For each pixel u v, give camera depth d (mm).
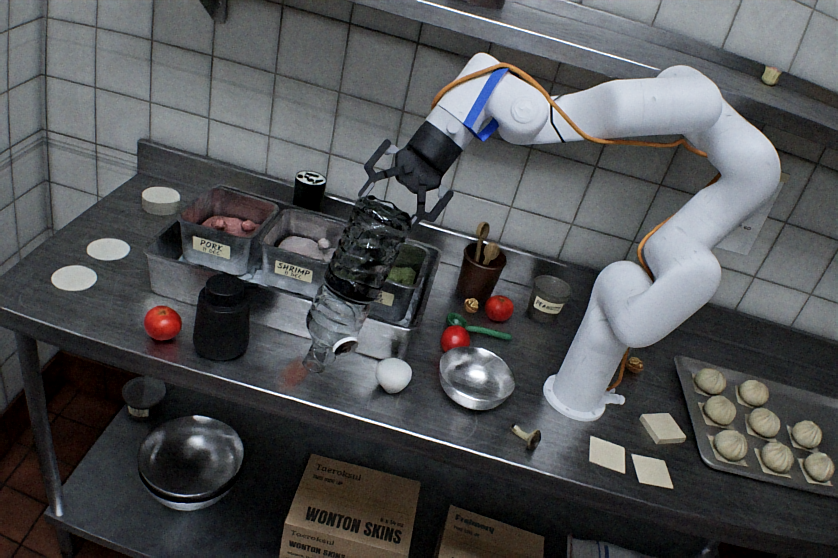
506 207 1546
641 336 1057
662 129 962
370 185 996
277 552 1606
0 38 1340
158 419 1857
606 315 1117
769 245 1490
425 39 1377
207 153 1600
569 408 1251
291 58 1444
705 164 1419
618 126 957
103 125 1604
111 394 2104
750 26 1258
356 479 1649
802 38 1248
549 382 1303
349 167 1557
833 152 1354
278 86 1482
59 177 1706
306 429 1956
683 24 1280
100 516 1559
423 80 1422
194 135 1580
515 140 1008
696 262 997
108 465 1688
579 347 1199
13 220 1624
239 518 1658
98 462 1687
